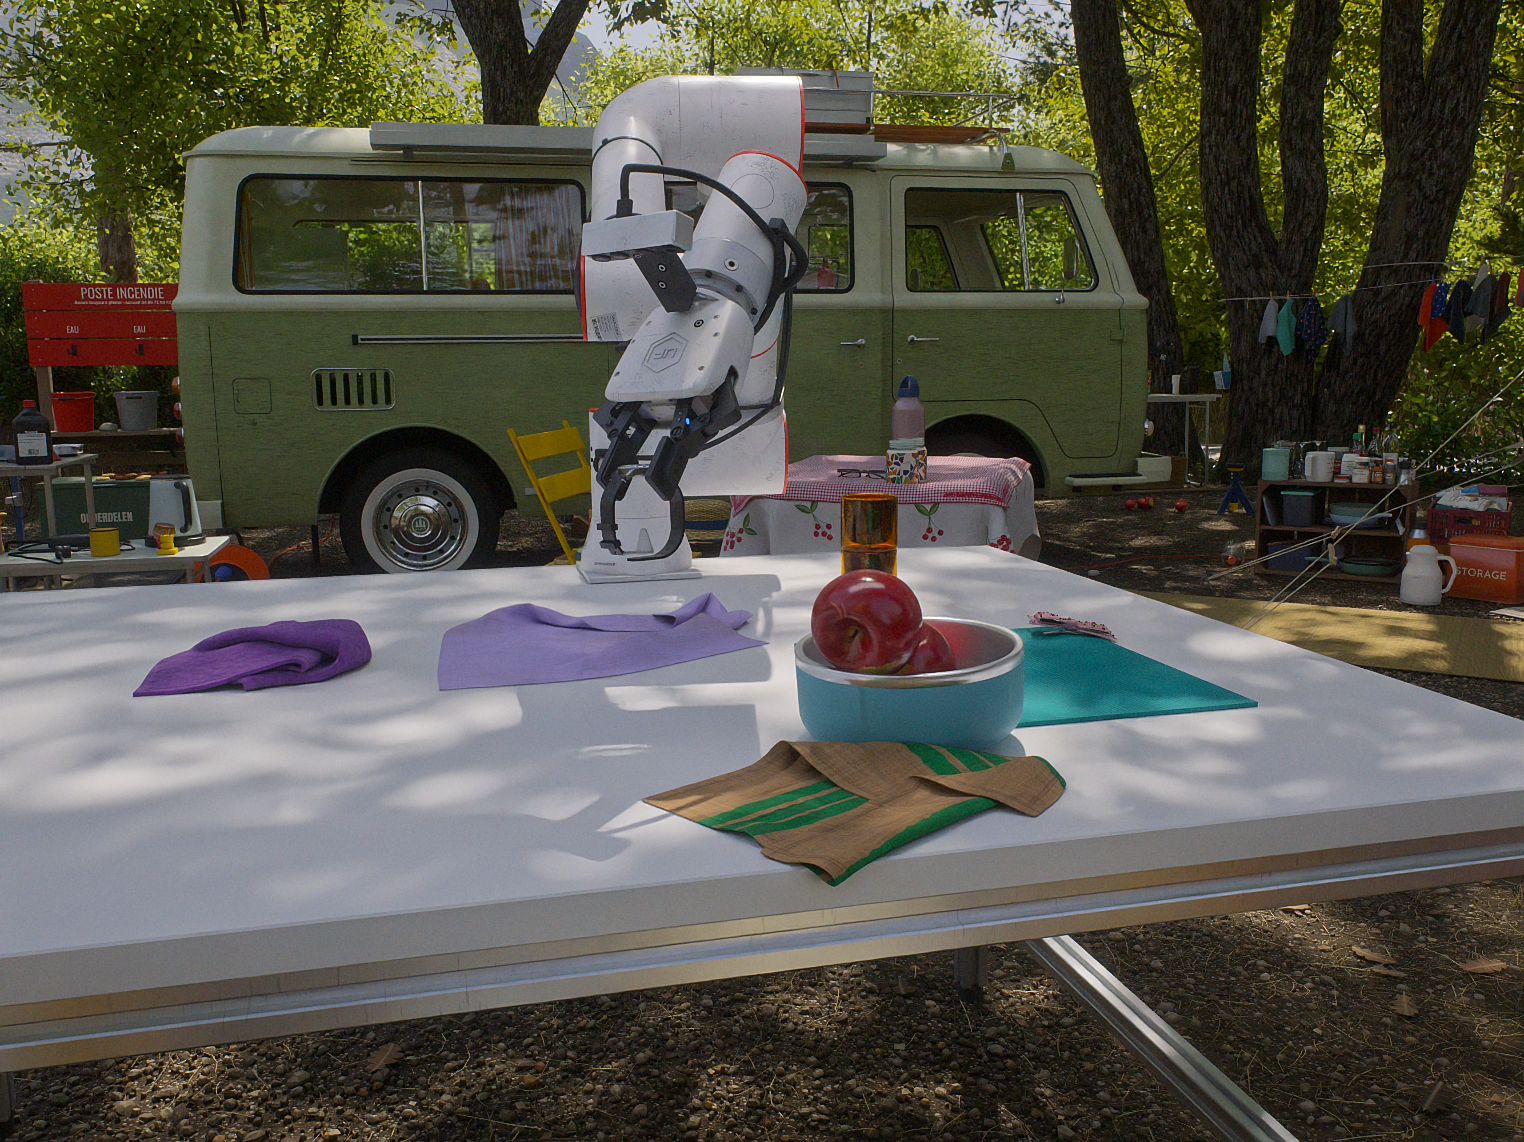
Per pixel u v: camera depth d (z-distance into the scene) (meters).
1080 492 6.003
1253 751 0.944
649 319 1.066
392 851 0.771
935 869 0.761
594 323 1.172
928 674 0.894
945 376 5.731
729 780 0.889
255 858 0.762
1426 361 15.405
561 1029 1.969
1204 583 5.647
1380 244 9.214
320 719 1.056
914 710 0.899
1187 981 2.086
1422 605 5.086
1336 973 2.115
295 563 6.520
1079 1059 1.869
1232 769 0.904
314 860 0.758
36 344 7.958
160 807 0.852
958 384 5.750
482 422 5.316
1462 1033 1.923
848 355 5.557
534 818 0.823
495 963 0.714
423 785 0.890
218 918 0.681
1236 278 9.721
